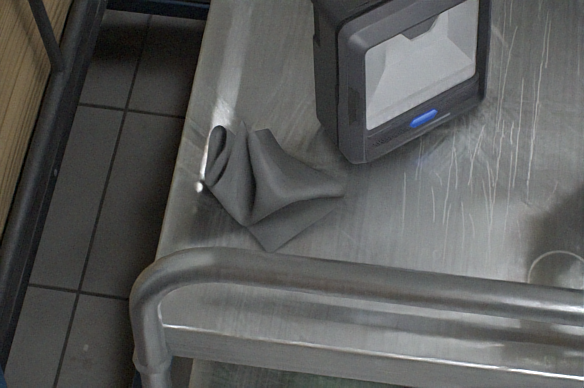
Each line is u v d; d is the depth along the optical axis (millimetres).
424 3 1306
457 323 1322
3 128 2012
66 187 2376
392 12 1298
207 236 1373
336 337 1311
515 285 1182
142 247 2317
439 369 1304
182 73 2486
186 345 1335
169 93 2466
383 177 1402
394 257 1358
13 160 2049
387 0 1309
